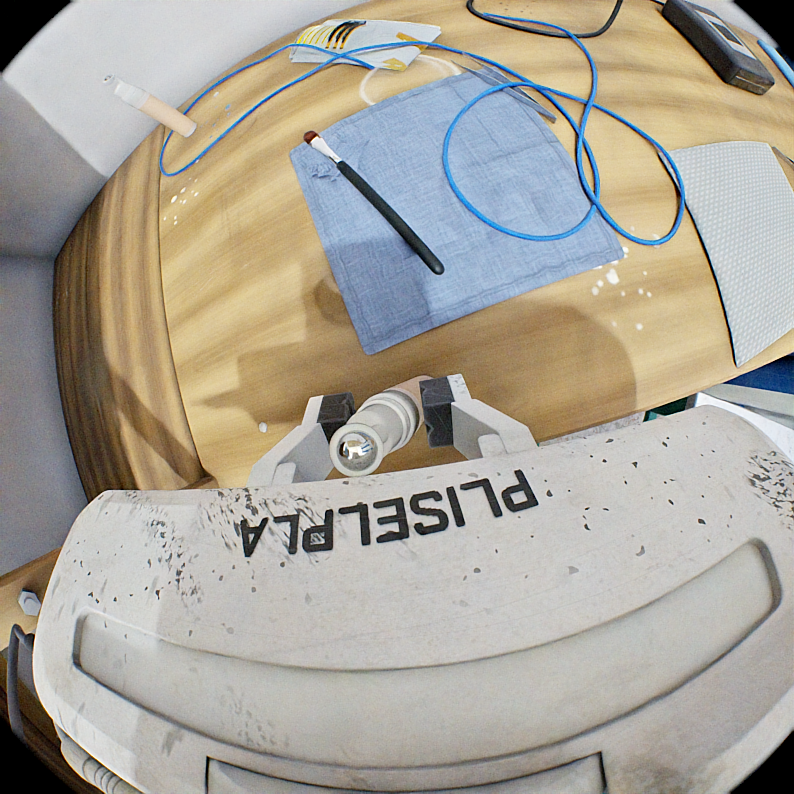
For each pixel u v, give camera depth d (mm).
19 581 55
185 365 231
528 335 174
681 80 101
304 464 89
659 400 159
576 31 117
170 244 223
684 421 56
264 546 50
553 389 174
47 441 285
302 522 54
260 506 58
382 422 81
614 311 159
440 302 180
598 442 58
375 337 192
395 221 170
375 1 146
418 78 159
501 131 155
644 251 148
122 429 270
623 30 101
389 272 184
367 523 52
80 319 278
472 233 171
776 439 171
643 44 100
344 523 53
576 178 150
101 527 53
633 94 123
